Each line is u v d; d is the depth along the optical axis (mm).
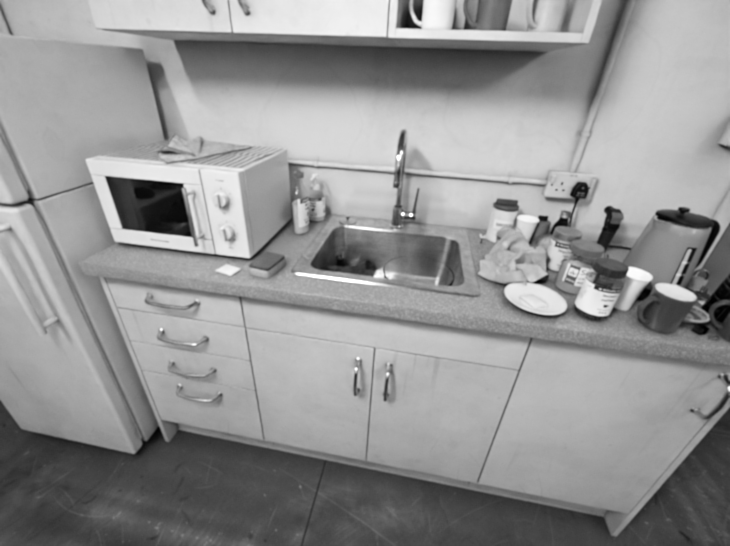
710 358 783
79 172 1017
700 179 1127
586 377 919
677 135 1080
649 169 1139
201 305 1048
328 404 1168
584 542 1221
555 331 822
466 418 1080
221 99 1279
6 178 840
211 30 885
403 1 896
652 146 1106
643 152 1119
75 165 1003
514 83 1090
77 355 1123
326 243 1214
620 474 1077
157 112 1280
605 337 805
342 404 1155
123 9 898
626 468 1060
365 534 1216
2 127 827
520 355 923
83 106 1005
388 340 981
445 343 949
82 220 1045
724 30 944
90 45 1002
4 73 810
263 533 1207
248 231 995
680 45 975
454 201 1308
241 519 1242
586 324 833
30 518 1220
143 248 1090
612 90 1054
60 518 1223
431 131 1203
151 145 1136
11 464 1380
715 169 1106
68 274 1035
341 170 1329
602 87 1037
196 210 978
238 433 1354
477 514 1286
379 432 1192
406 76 1135
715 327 843
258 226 1053
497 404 1026
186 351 1167
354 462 1420
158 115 1287
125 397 1310
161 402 1346
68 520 1219
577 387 941
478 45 920
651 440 986
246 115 1291
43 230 940
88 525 1208
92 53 1011
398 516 1270
